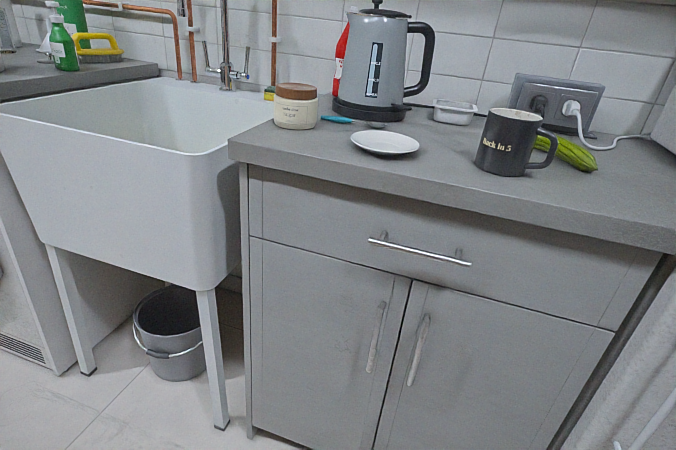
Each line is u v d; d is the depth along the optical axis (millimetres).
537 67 992
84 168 813
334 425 969
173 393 1241
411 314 745
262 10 1148
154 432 1126
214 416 1130
